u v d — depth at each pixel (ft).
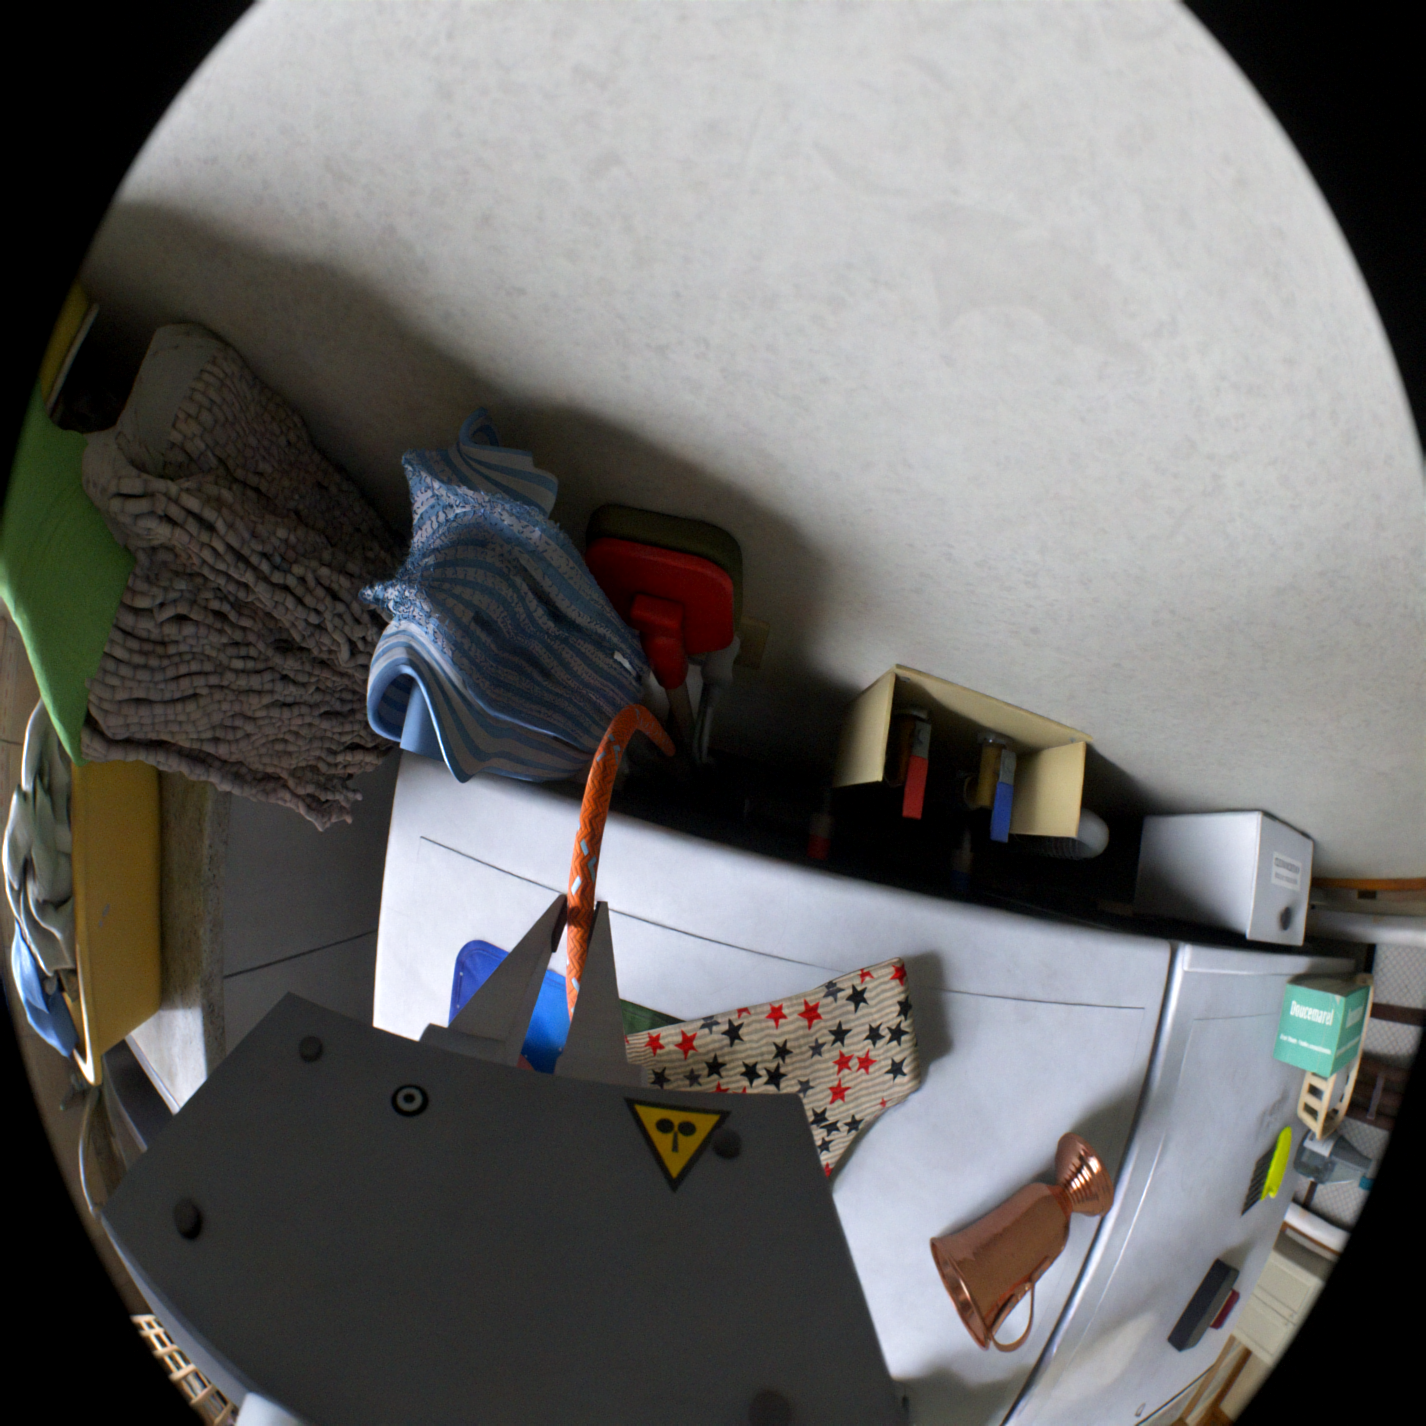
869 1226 0.975
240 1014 1.448
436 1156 0.226
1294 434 0.208
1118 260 0.221
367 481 0.894
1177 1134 0.983
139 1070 1.372
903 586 0.848
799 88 0.213
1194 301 0.201
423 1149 0.227
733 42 0.190
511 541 0.593
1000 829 1.357
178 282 0.272
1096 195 0.190
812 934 1.043
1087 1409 0.859
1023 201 0.226
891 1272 0.960
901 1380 0.917
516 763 0.764
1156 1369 0.847
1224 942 1.507
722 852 1.065
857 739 1.485
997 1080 1.004
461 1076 0.291
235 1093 0.186
